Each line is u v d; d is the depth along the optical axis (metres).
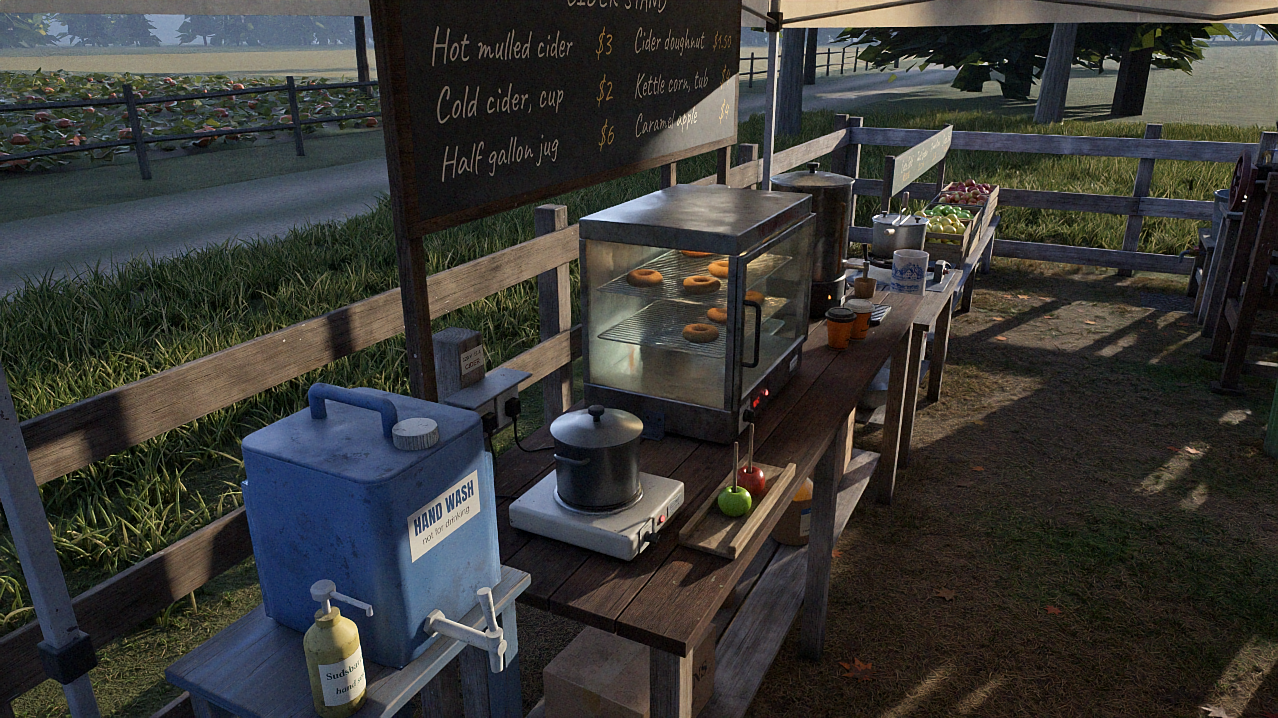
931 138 5.931
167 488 3.552
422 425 1.176
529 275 3.317
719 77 2.729
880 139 7.318
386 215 8.788
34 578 1.125
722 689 2.258
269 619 1.283
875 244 4.155
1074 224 8.482
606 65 2.093
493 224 8.543
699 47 2.558
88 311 5.517
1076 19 2.877
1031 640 2.721
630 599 1.520
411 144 1.533
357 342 2.552
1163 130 14.744
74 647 1.175
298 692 1.140
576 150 2.032
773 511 1.798
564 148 1.984
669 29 2.364
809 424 2.199
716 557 1.640
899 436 3.447
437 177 1.608
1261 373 4.492
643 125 2.317
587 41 1.999
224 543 2.238
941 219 5.288
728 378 2.001
